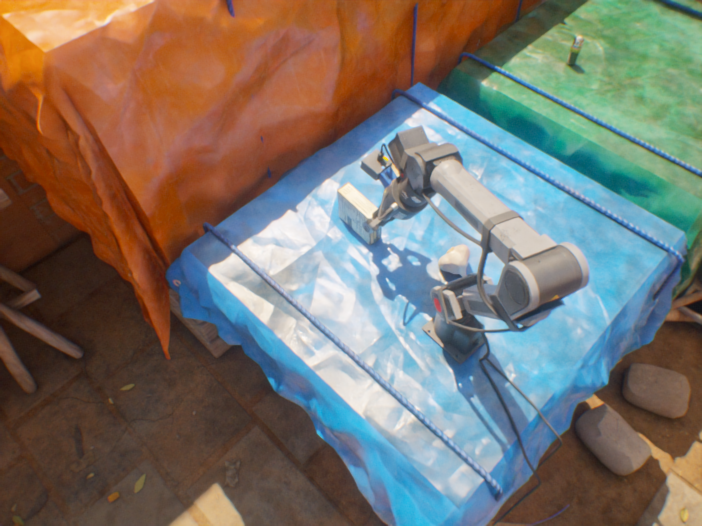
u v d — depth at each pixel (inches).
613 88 59.27
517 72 61.11
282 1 43.42
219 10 40.10
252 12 41.80
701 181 51.46
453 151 32.48
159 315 50.33
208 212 50.26
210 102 42.24
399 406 37.88
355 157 51.74
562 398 39.14
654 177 52.06
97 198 41.76
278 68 47.63
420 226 46.90
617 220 46.59
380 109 61.58
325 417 39.90
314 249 45.67
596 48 63.37
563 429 42.40
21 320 65.53
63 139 38.33
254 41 42.31
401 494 36.34
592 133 55.37
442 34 63.83
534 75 60.77
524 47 63.71
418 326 41.40
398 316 41.91
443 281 43.66
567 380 39.00
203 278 45.11
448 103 55.97
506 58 62.60
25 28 35.56
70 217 56.55
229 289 43.52
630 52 62.80
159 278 50.72
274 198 48.95
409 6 55.14
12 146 57.84
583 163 56.07
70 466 66.59
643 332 57.32
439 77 67.34
